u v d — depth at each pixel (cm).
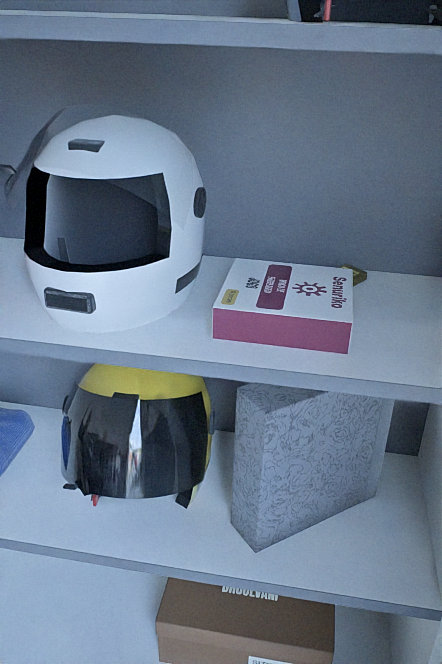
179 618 109.2
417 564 91.1
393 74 84.7
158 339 76.3
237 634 106.6
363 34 53.2
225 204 97.7
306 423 85.2
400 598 85.7
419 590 87.0
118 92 92.5
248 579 88.0
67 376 119.2
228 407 115.9
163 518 98.0
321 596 86.6
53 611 123.1
